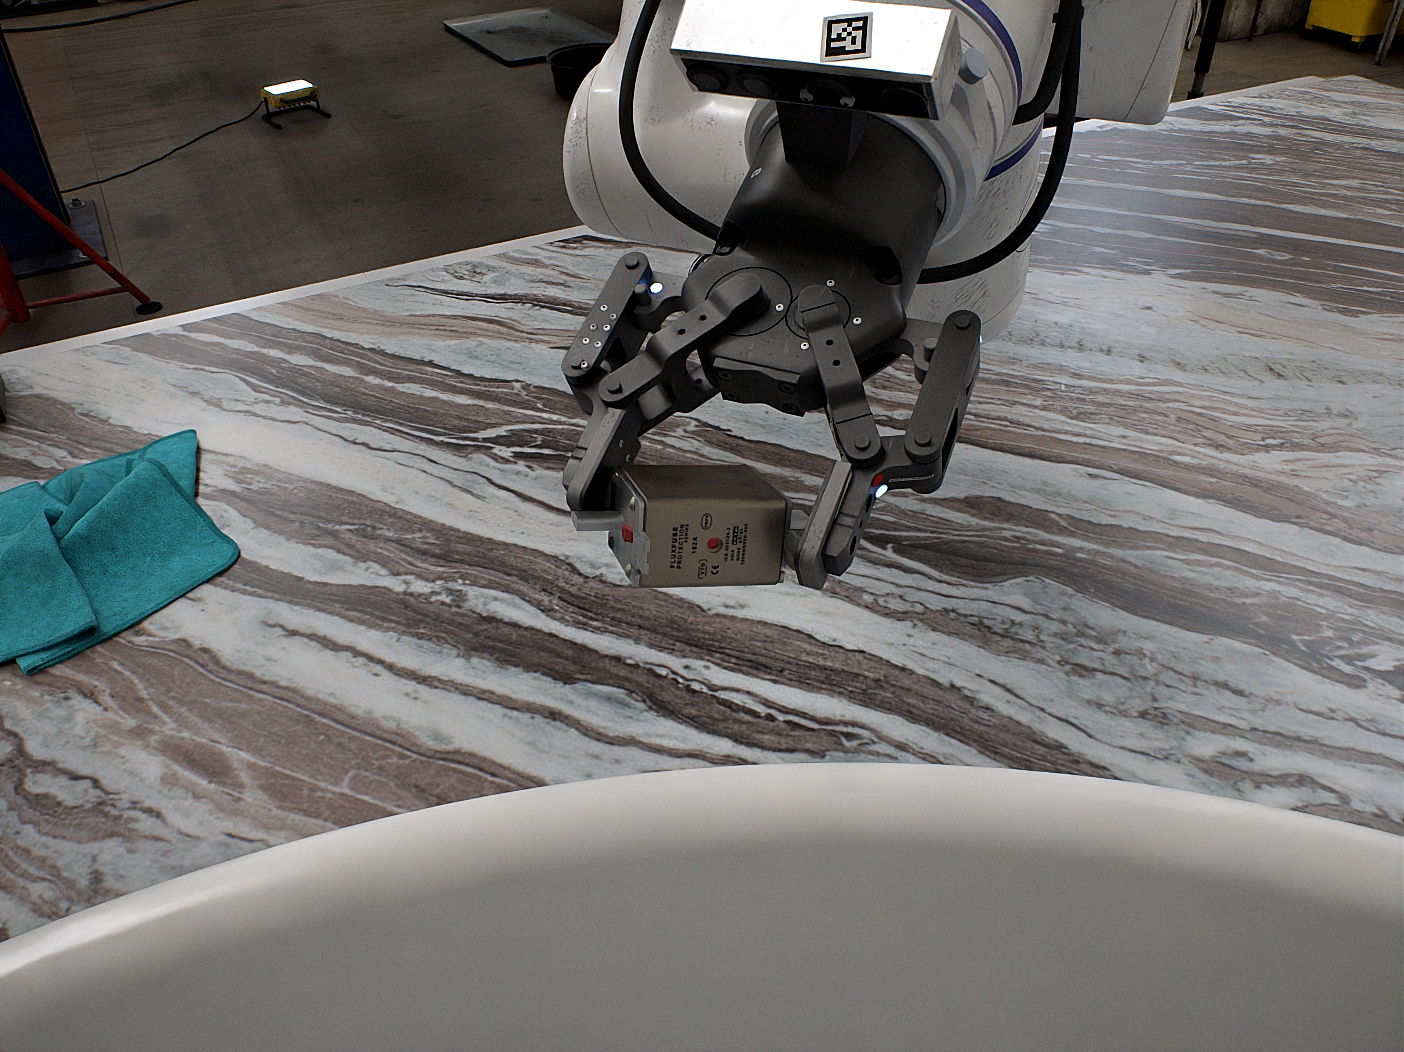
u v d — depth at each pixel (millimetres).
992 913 112
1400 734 590
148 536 713
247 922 99
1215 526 736
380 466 798
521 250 1095
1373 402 860
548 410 857
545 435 829
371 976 107
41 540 673
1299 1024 112
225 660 642
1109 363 910
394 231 3321
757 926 115
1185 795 107
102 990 95
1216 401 862
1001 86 411
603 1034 124
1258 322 967
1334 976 106
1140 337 945
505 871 104
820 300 373
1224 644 646
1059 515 746
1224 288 1021
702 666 636
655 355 382
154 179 3704
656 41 564
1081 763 577
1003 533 731
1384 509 749
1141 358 916
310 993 106
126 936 96
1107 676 627
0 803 559
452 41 5075
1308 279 1036
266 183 3656
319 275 3082
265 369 912
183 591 687
